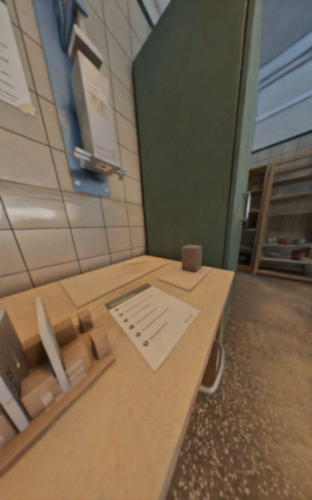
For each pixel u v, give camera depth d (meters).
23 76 0.341
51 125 0.398
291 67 1.474
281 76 1.568
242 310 1.122
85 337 0.194
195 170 0.502
